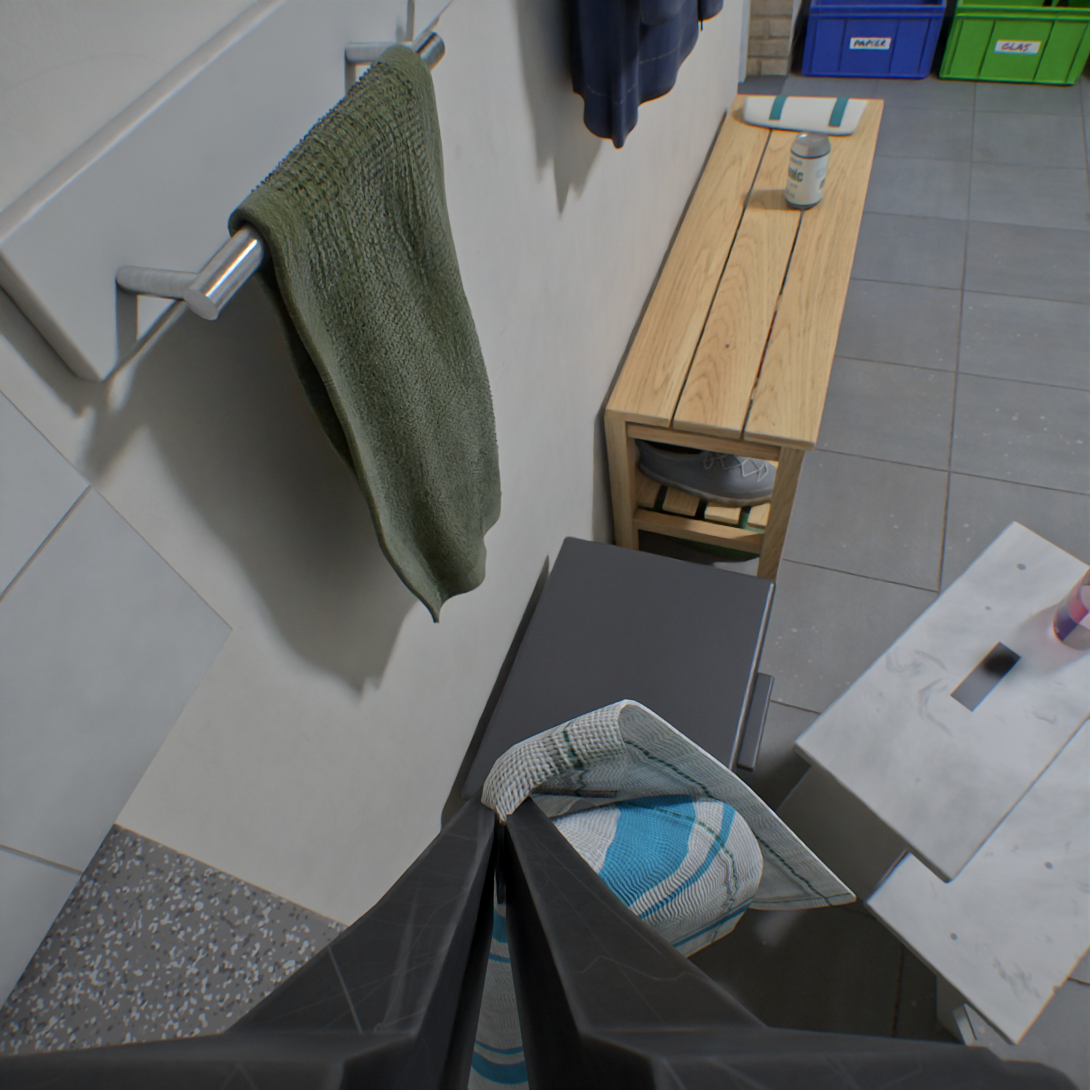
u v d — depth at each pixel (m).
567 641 0.939
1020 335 1.708
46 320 0.293
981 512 1.460
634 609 0.951
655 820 0.142
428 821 0.844
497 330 0.739
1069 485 1.465
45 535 0.320
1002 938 0.851
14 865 0.338
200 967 0.345
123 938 0.358
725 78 1.546
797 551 1.472
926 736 0.753
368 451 0.428
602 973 0.071
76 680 0.351
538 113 0.719
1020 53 2.244
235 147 0.360
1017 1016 0.807
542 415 0.917
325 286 0.353
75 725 0.356
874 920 1.096
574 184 0.852
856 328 1.796
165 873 0.373
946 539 1.438
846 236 1.269
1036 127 2.165
